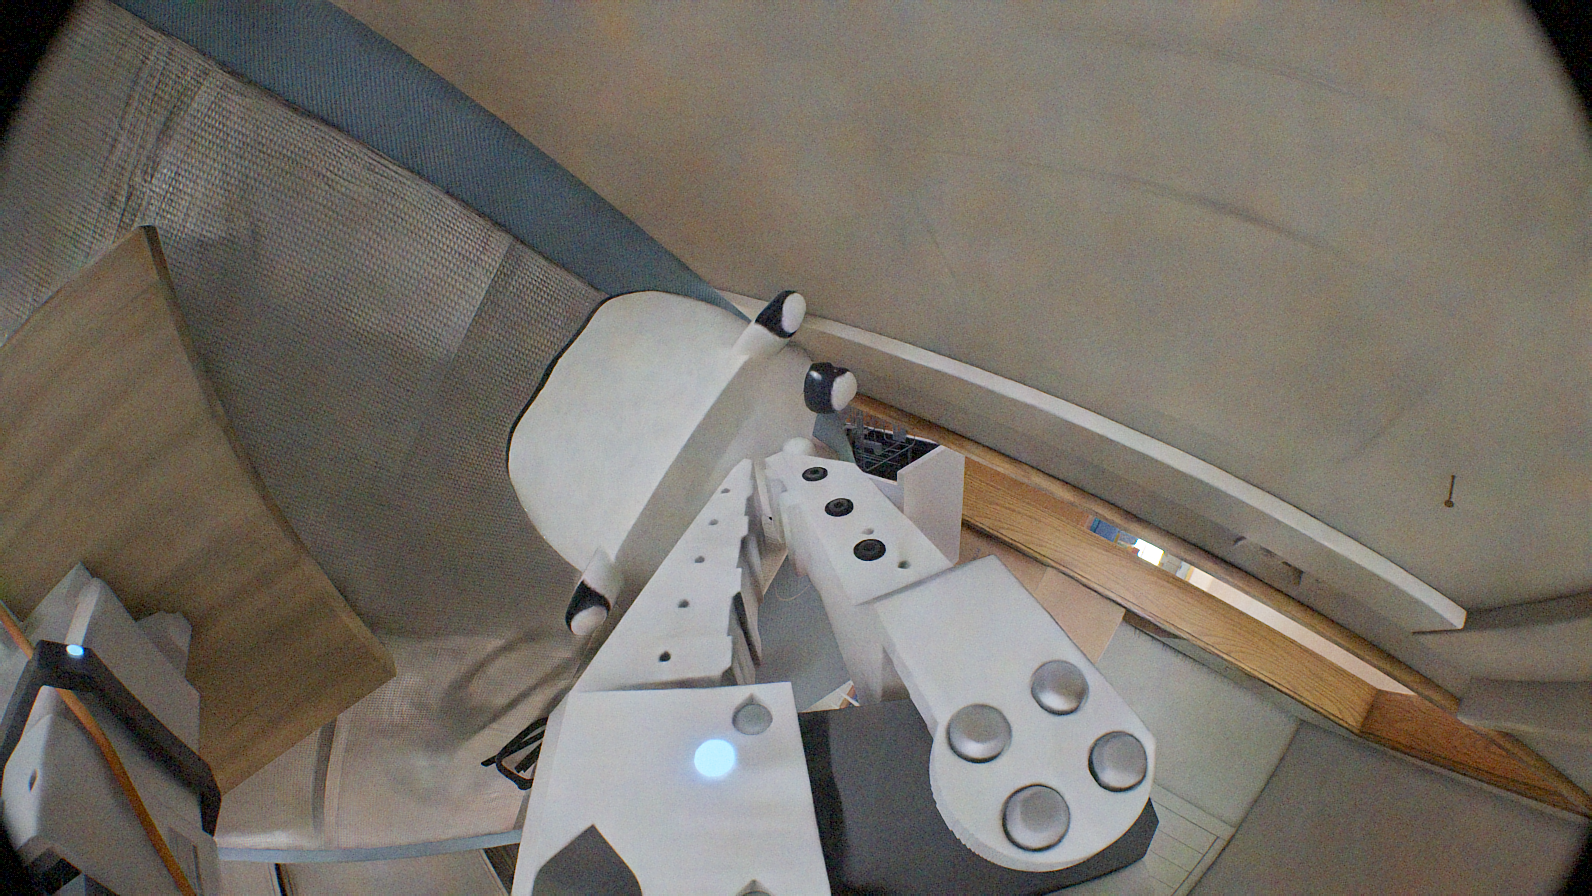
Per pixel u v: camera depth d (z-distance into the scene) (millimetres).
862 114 156
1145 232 133
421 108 104
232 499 91
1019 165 141
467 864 1079
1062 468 520
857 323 393
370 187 104
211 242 70
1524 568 66
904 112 145
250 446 102
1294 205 81
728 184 263
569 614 107
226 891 403
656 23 143
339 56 76
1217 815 1662
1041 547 1495
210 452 82
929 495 1276
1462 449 79
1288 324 118
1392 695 698
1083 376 258
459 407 158
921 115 142
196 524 82
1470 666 128
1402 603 166
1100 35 78
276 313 96
